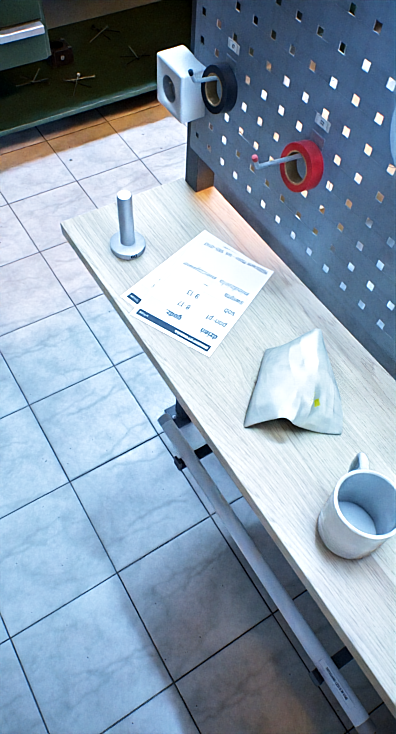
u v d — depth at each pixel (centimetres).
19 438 175.9
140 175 245.3
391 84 127.8
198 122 93.9
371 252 71.3
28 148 251.7
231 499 167.8
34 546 158.4
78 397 184.5
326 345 88.1
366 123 63.4
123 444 176.0
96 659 144.0
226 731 136.9
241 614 151.0
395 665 64.4
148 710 138.6
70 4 273.5
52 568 155.4
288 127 75.0
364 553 67.7
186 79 84.5
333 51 63.1
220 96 85.4
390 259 69.0
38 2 197.9
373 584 69.0
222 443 78.2
